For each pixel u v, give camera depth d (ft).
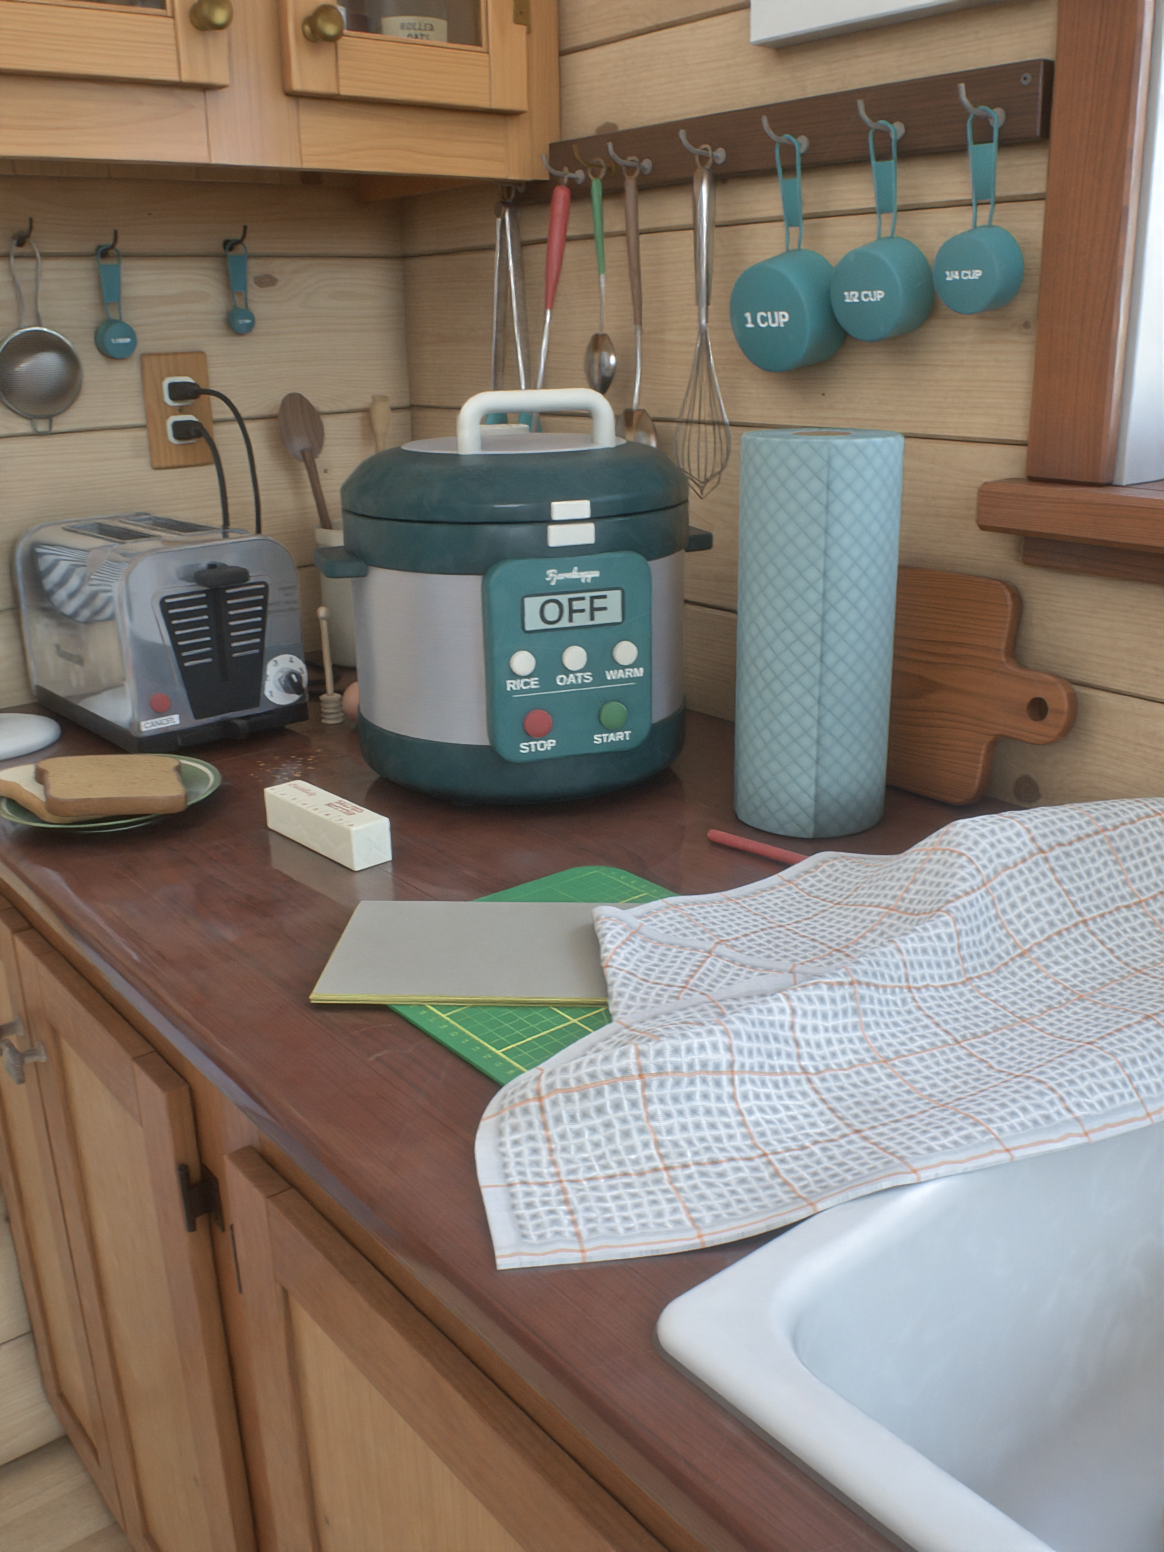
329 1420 2.601
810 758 3.071
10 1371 5.011
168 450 4.528
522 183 4.203
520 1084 2.029
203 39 3.279
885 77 3.166
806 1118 2.017
